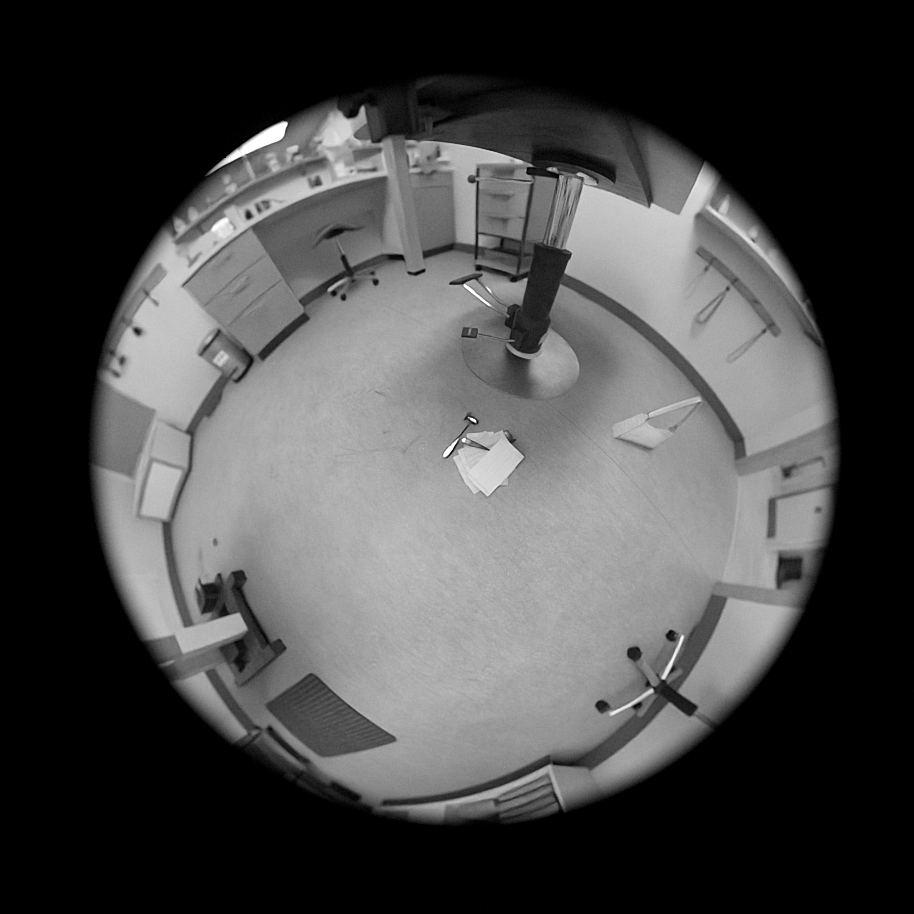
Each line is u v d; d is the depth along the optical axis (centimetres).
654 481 56.3
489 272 112.3
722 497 49.2
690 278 35.5
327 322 96.1
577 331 85.4
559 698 28.6
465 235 116.5
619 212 36.0
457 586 48.2
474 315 88.2
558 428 64.7
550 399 68.9
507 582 48.2
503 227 70.4
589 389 71.0
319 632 39.1
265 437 66.6
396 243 109.1
